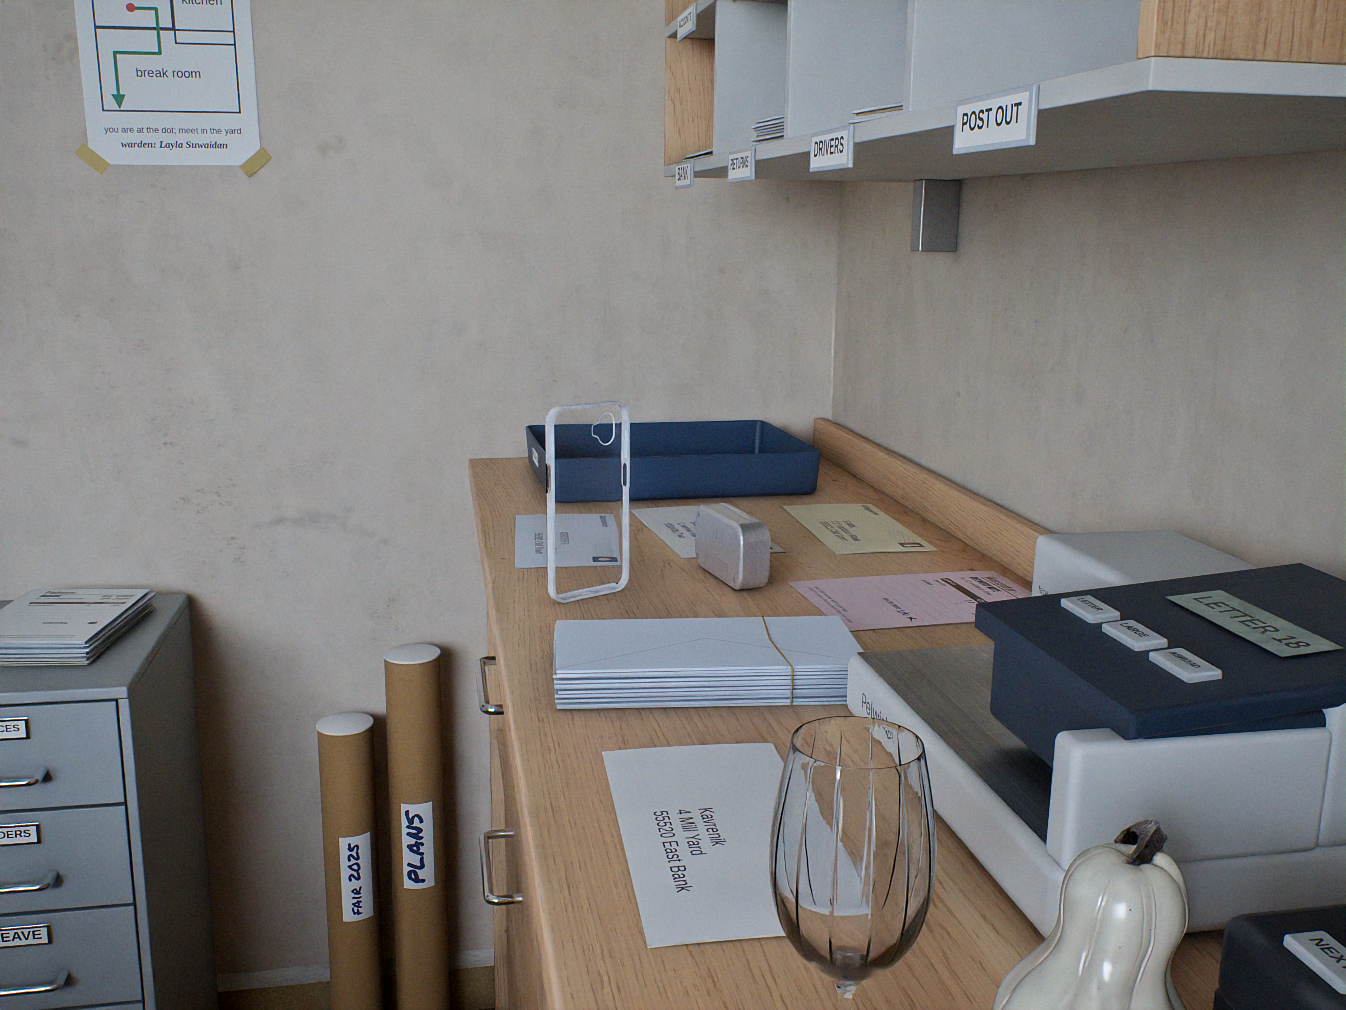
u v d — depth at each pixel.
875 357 1.676
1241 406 0.918
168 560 1.734
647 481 1.504
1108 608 0.679
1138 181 1.043
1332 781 0.584
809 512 1.455
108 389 1.671
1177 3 0.461
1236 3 0.465
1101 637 0.648
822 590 1.148
